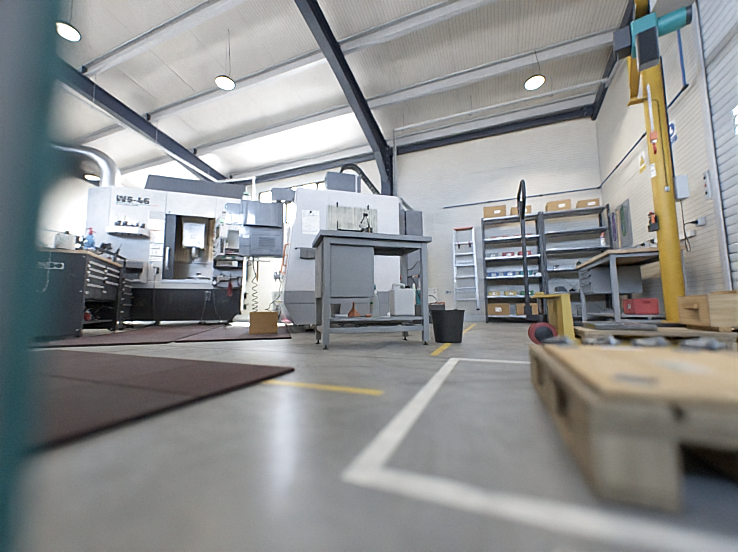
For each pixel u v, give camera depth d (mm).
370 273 2392
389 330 2360
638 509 445
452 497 473
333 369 1479
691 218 3193
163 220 5417
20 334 147
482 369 1452
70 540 394
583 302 4620
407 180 7189
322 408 902
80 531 410
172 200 5497
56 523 426
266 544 383
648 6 2229
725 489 493
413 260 5008
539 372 1072
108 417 784
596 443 470
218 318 5580
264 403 955
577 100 5912
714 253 2887
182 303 5406
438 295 6676
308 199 3770
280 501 468
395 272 4004
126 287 4552
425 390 1086
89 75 5900
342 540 389
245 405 937
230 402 968
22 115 151
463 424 771
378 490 494
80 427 719
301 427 759
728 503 458
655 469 443
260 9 4790
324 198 3829
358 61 5497
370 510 446
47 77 160
